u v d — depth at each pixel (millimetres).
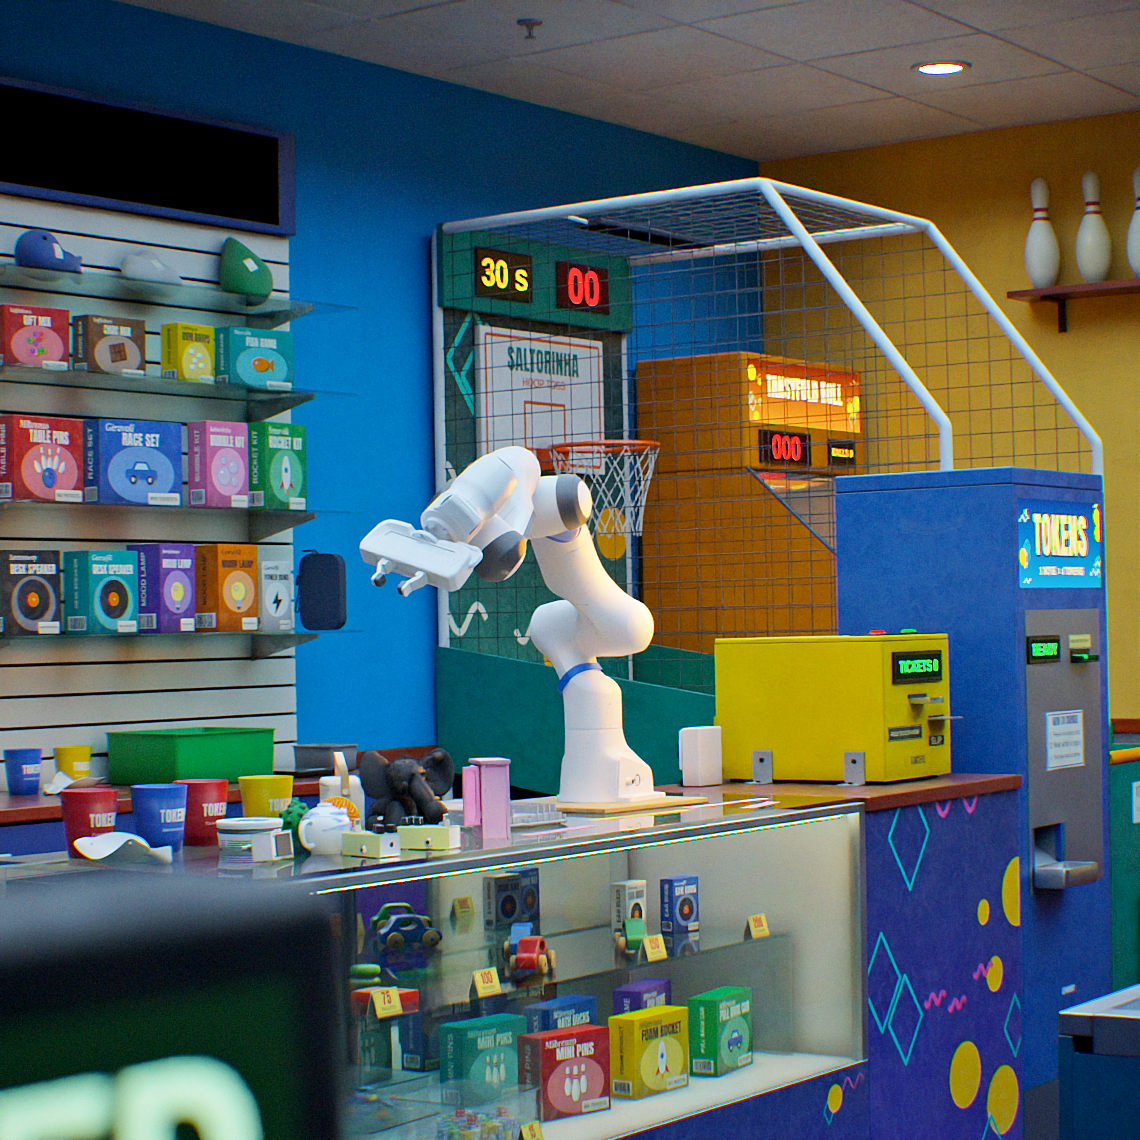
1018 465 8148
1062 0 6465
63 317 5792
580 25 6693
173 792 3900
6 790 5843
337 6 6411
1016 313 8152
